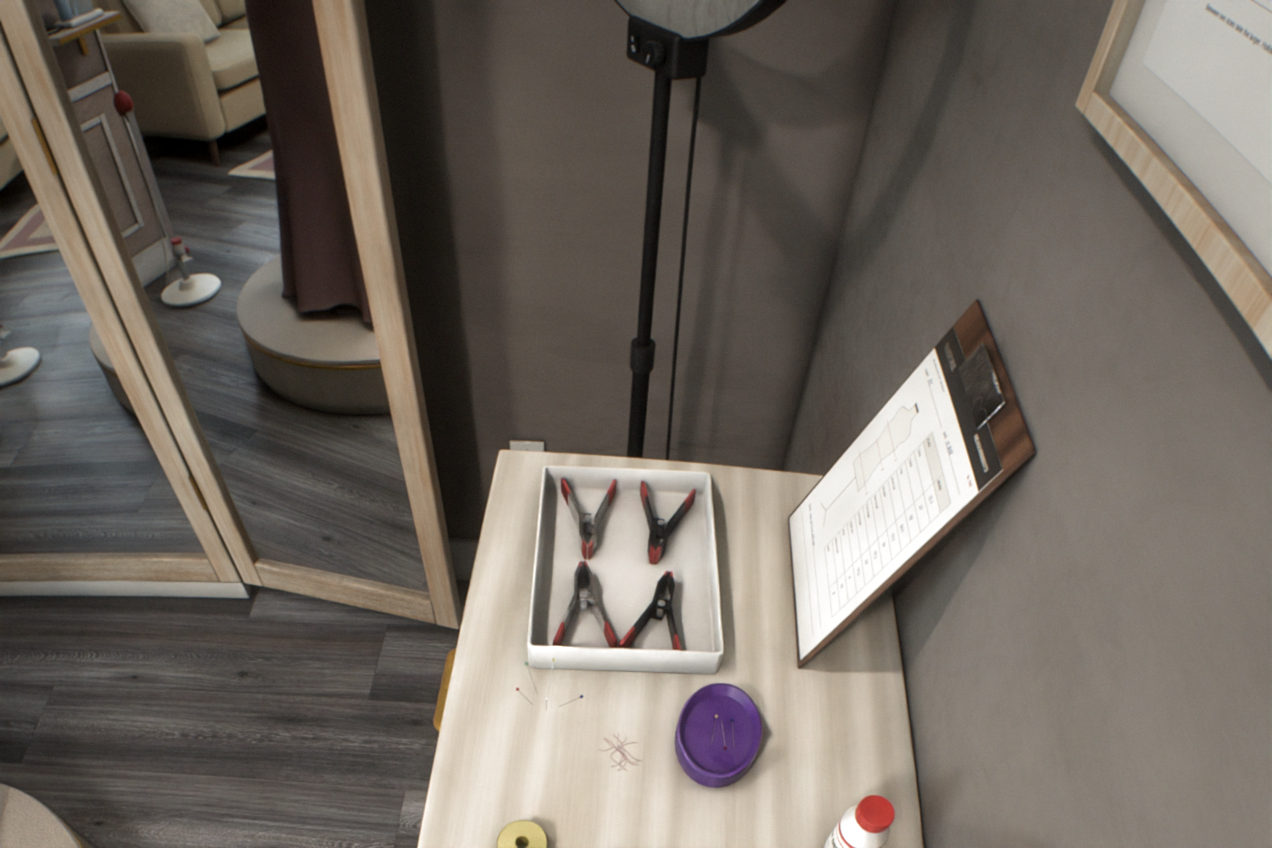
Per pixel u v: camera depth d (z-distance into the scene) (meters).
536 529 0.889
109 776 1.692
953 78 0.662
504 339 1.366
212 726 1.751
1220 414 0.349
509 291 1.279
